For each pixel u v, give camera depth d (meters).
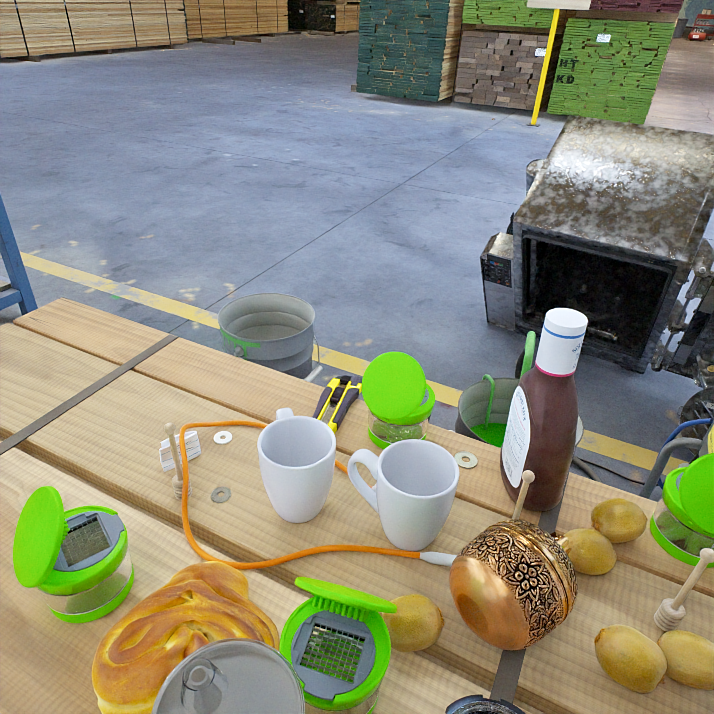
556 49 6.383
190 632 0.465
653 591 0.561
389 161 4.655
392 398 0.670
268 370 0.861
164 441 0.667
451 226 3.401
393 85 6.935
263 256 2.923
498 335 2.326
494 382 1.460
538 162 1.944
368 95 7.567
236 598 0.498
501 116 6.588
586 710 0.465
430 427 0.761
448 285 2.709
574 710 0.465
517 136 5.671
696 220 1.557
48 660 0.484
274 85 8.036
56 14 9.515
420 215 3.549
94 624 0.512
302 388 0.825
